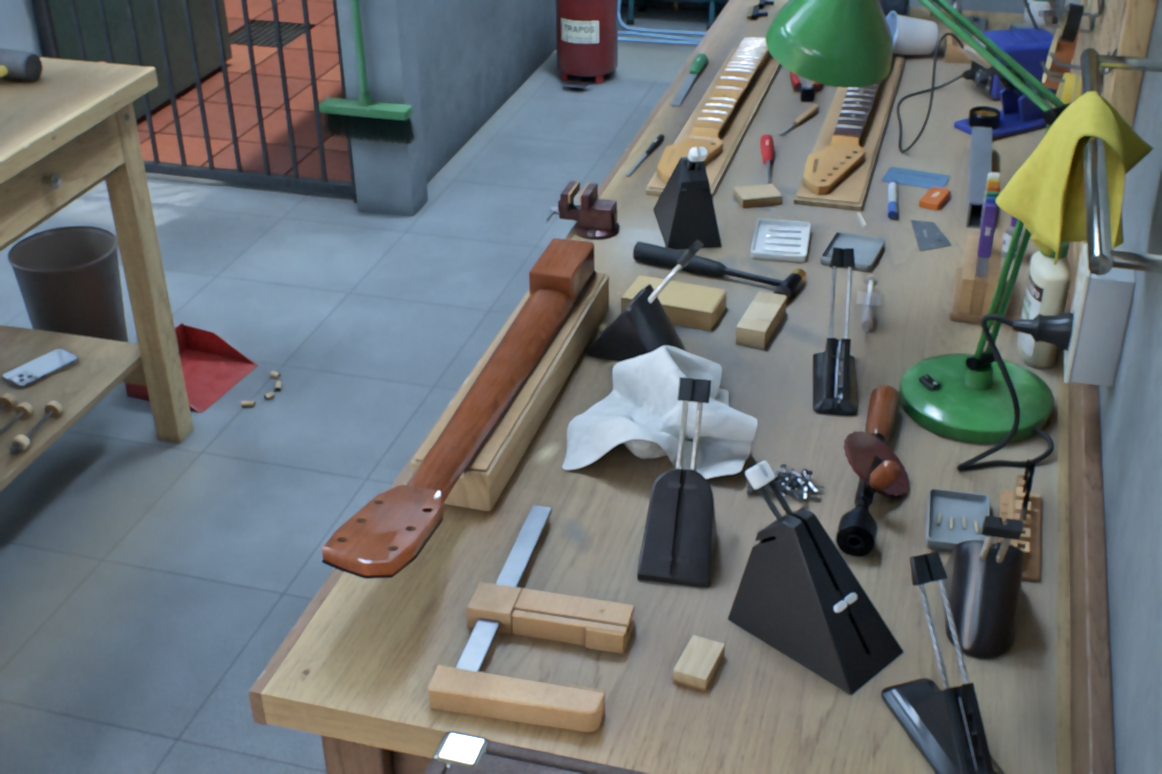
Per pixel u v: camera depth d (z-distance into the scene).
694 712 1.190
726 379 1.654
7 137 2.494
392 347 3.555
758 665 1.238
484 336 3.598
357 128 4.079
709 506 1.332
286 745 2.391
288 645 1.269
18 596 2.737
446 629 1.284
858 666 1.216
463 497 1.436
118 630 2.648
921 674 1.225
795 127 2.347
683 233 1.945
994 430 1.520
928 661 1.239
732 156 2.232
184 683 2.523
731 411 1.478
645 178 2.171
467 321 3.667
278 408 3.314
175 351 3.116
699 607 1.305
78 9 4.516
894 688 1.195
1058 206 1.172
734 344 1.725
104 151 2.762
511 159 4.610
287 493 3.020
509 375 1.529
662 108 2.432
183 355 3.525
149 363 3.095
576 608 1.270
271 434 3.219
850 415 1.584
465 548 1.386
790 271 1.893
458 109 4.621
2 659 2.584
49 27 4.327
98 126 2.732
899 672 1.228
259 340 3.595
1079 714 1.125
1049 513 1.422
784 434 1.553
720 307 1.778
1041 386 1.587
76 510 2.977
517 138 4.769
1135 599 1.042
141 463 3.125
